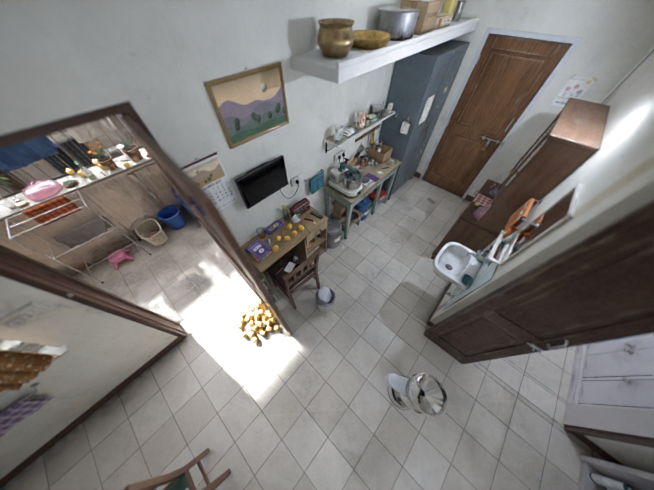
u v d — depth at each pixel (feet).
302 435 6.035
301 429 6.112
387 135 9.600
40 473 5.586
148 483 3.830
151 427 6.140
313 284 8.874
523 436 6.020
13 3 2.241
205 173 4.756
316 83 5.675
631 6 5.739
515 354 5.069
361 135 8.771
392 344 7.475
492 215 6.646
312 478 5.530
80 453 5.814
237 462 5.709
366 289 8.736
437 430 6.098
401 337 7.614
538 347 4.471
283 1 4.054
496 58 8.021
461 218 7.388
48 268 4.064
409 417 6.273
